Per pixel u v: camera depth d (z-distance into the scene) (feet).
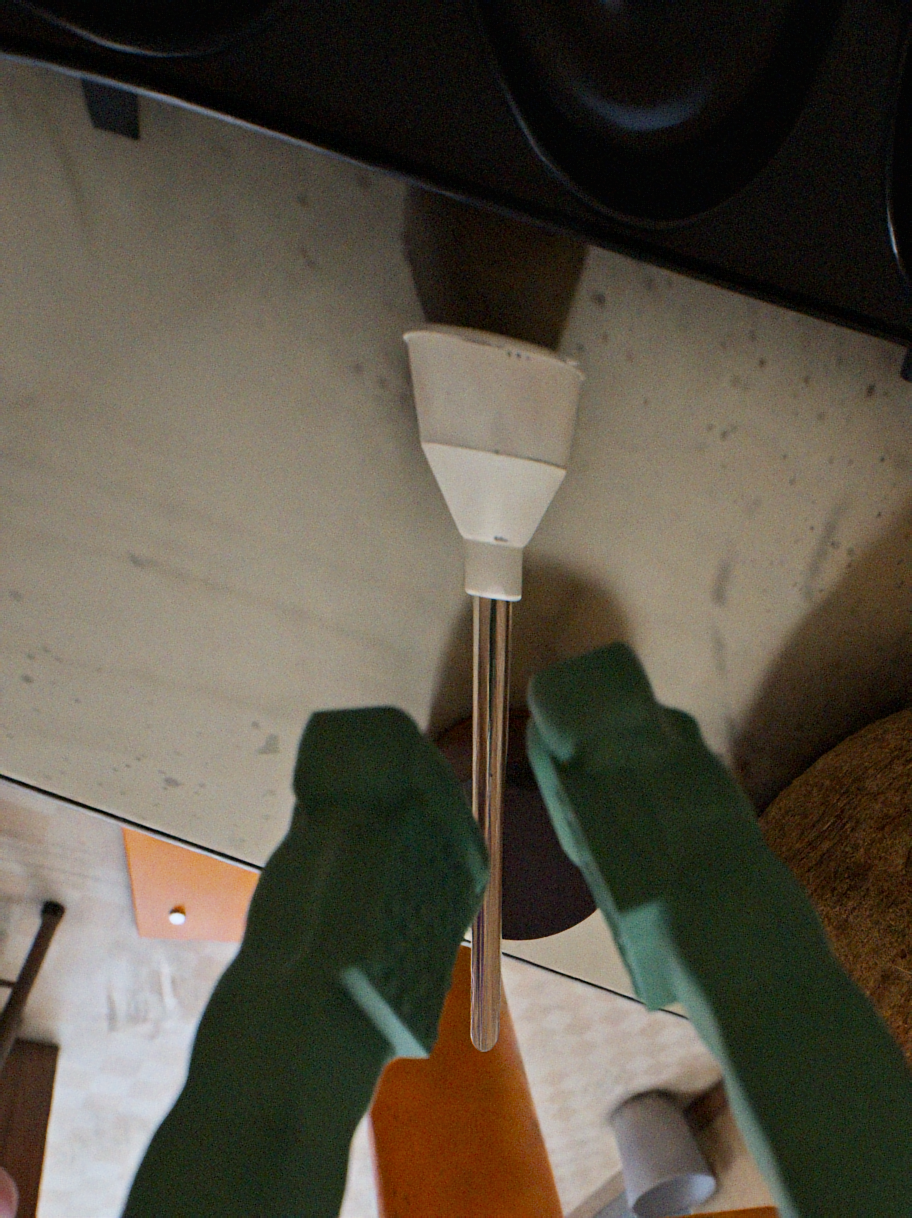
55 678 0.594
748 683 0.773
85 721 0.622
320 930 0.318
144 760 0.658
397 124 0.401
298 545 0.574
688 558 0.663
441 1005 0.374
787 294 0.494
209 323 0.476
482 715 0.586
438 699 0.693
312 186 0.448
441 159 0.414
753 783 0.873
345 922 0.316
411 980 0.346
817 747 0.860
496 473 0.486
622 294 0.521
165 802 0.691
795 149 0.451
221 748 0.669
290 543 0.571
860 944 0.717
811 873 0.725
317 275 0.474
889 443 0.640
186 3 0.376
